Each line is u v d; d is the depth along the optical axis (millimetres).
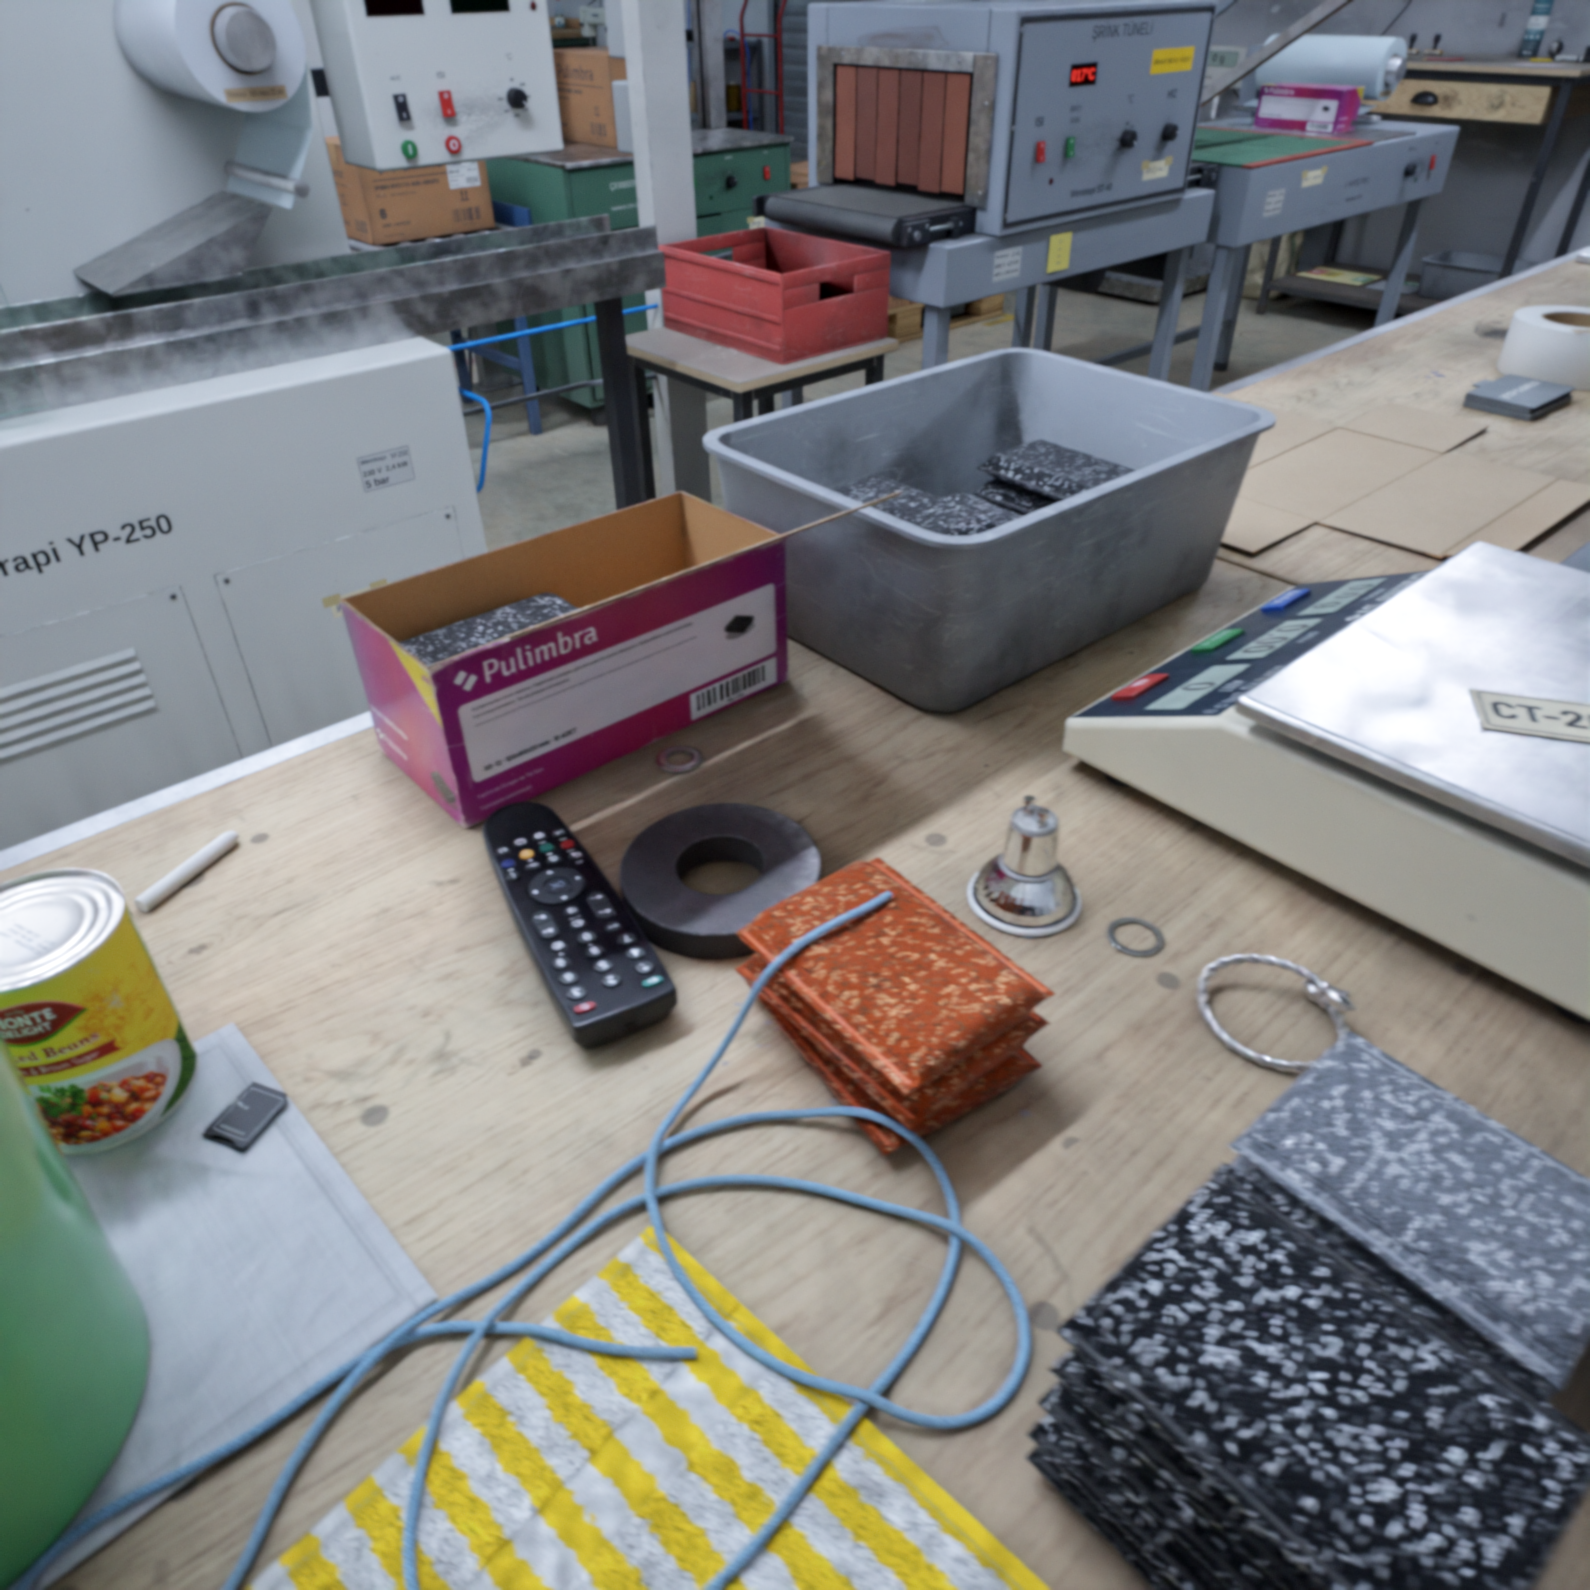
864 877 561
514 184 3607
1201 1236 357
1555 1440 307
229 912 636
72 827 700
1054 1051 549
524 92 1963
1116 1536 370
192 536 1690
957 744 765
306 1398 415
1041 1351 431
